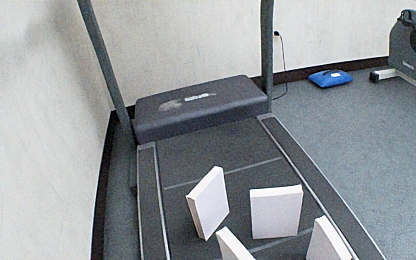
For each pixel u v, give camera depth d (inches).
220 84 56.52
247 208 33.12
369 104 61.86
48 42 32.92
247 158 41.23
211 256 27.89
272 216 26.53
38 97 28.32
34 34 28.00
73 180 34.65
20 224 18.47
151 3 56.90
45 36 31.81
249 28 66.14
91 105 52.05
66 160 33.91
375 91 67.26
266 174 37.73
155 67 65.92
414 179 38.67
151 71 66.21
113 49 60.48
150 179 39.59
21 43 24.26
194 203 26.09
